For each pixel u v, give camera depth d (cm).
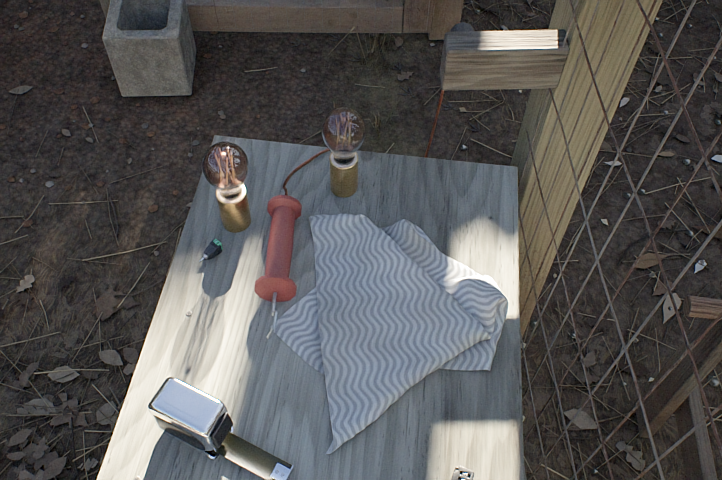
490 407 80.4
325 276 90.3
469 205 97.8
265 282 84.8
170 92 196.0
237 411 79.8
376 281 89.1
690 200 176.2
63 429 141.2
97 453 138.4
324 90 200.0
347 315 86.1
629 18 81.9
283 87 200.4
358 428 77.8
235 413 79.7
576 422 142.3
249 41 212.0
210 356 83.8
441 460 76.8
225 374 82.4
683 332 55.9
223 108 195.1
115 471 75.9
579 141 97.4
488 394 81.3
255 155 102.9
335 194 98.4
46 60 205.3
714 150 187.3
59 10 218.7
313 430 78.6
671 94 199.7
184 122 191.7
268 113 194.2
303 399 80.7
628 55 86.1
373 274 89.8
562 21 87.4
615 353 152.3
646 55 209.3
